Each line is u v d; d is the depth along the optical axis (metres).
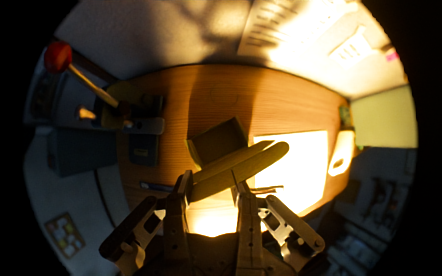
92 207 0.679
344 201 0.951
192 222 0.207
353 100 0.224
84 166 0.476
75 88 0.285
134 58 0.137
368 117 0.153
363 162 0.714
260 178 0.215
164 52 0.152
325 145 0.230
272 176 0.217
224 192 0.211
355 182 0.811
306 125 0.223
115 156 0.977
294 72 0.218
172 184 0.204
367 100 0.139
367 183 0.546
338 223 0.824
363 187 0.616
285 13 0.060
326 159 0.232
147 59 0.156
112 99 0.075
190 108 0.204
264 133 0.215
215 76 0.207
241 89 0.211
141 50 0.125
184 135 0.204
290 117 0.219
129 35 0.078
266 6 0.058
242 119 0.211
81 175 0.643
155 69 0.200
